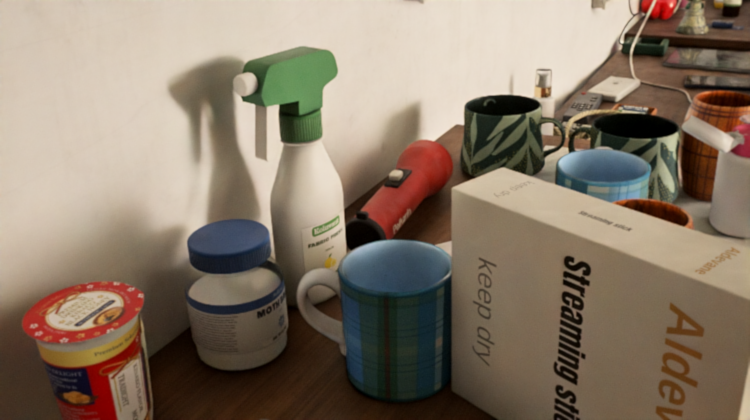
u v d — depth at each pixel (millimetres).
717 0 2289
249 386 588
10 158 485
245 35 669
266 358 607
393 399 561
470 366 547
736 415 395
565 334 468
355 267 583
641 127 884
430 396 569
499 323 510
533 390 505
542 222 456
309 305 577
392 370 550
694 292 392
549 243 456
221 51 644
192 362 619
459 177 943
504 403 531
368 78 873
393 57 919
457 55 1089
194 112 628
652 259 409
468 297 526
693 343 402
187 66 612
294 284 673
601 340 448
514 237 477
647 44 1911
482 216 492
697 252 414
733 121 804
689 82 1660
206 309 580
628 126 888
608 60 1955
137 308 484
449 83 1080
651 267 407
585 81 1777
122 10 544
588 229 444
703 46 1981
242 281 611
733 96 854
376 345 544
